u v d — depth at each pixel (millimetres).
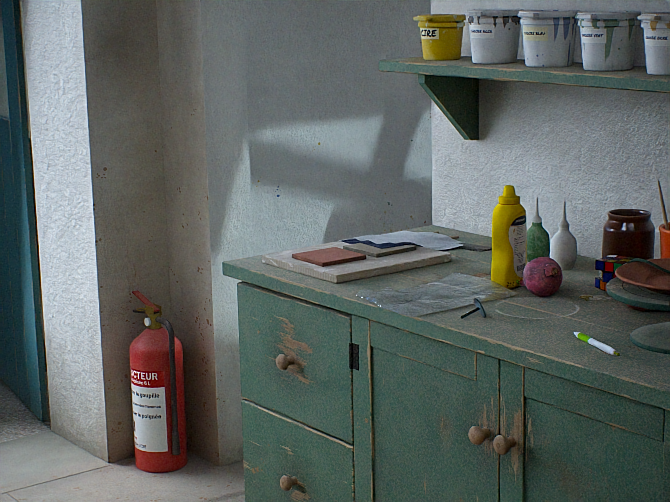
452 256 2875
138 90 4117
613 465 2087
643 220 2591
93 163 4062
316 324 2655
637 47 2670
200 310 4160
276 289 2724
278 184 4485
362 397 2569
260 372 2842
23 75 4390
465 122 3034
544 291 2491
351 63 4592
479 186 3088
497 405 2270
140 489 4033
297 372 2732
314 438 2717
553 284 2486
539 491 2227
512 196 2566
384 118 4715
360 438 2592
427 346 2394
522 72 2651
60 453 4343
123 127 4105
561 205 2893
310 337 2677
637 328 2252
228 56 3998
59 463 4255
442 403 2393
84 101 4029
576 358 2123
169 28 4068
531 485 2240
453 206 3168
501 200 2567
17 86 4400
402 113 4761
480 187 3086
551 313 2400
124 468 4205
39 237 4417
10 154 4585
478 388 2302
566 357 2129
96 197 4085
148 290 4244
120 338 4210
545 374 2169
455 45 2939
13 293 4776
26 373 4740
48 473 4173
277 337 2771
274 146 4452
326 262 2724
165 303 4289
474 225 3120
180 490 4018
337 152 4613
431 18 2909
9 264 4780
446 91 2986
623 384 2021
